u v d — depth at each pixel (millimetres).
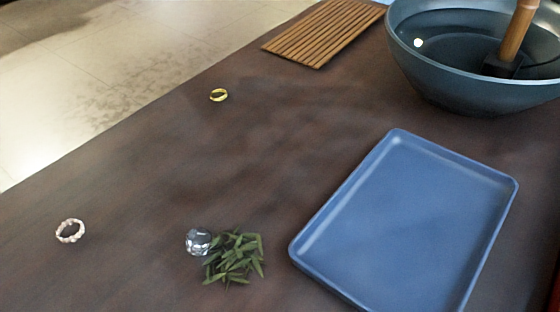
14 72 2056
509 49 425
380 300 286
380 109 453
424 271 302
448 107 430
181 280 304
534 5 389
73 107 1834
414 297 287
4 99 1886
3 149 1635
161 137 423
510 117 439
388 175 374
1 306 291
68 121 1760
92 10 2581
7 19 2502
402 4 489
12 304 292
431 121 436
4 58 2159
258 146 411
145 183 376
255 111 453
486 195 355
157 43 2255
